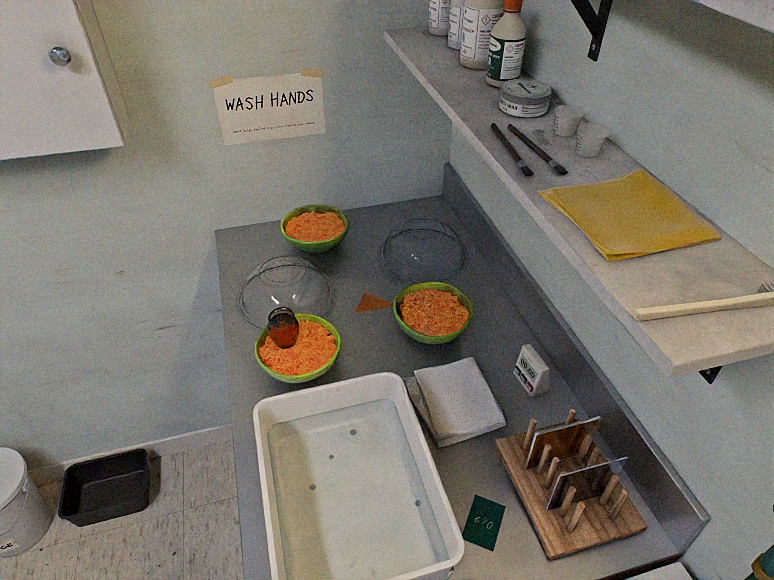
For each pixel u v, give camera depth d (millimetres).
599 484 871
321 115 1323
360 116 1353
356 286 1274
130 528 1765
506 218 1227
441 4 1134
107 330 1555
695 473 788
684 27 666
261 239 1406
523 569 814
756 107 593
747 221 629
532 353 1025
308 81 1263
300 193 1444
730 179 641
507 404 1031
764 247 614
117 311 1523
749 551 719
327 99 1303
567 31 889
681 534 818
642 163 776
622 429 913
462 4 1057
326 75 1267
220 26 1143
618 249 610
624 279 593
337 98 1308
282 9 1154
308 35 1201
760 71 582
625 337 886
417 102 1372
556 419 1007
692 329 539
